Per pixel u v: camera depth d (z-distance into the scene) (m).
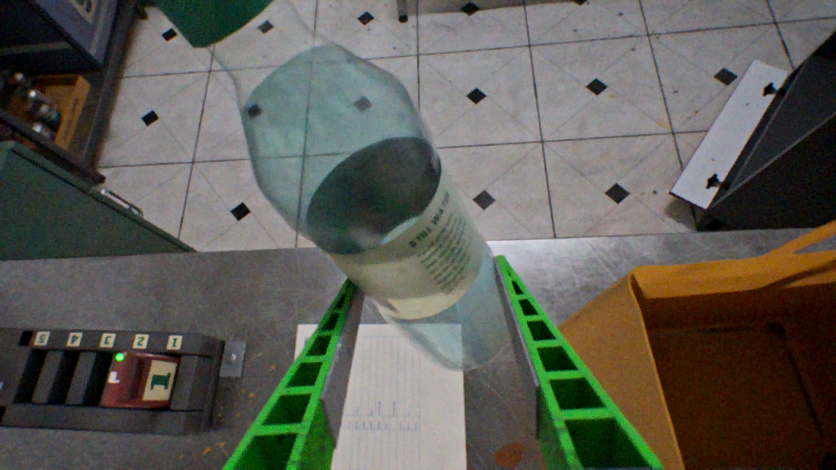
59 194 0.786
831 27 1.641
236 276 0.539
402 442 0.453
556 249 0.509
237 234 1.598
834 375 0.409
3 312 0.555
